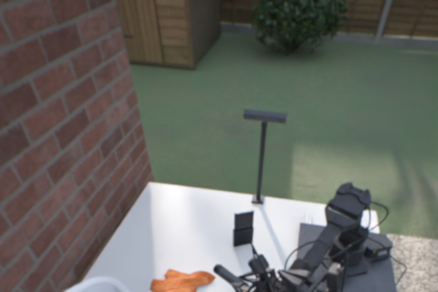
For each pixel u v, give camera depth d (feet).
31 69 3.088
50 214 3.599
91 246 4.499
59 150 3.603
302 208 4.971
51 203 3.590
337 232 2.855
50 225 3.629
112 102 4.494
